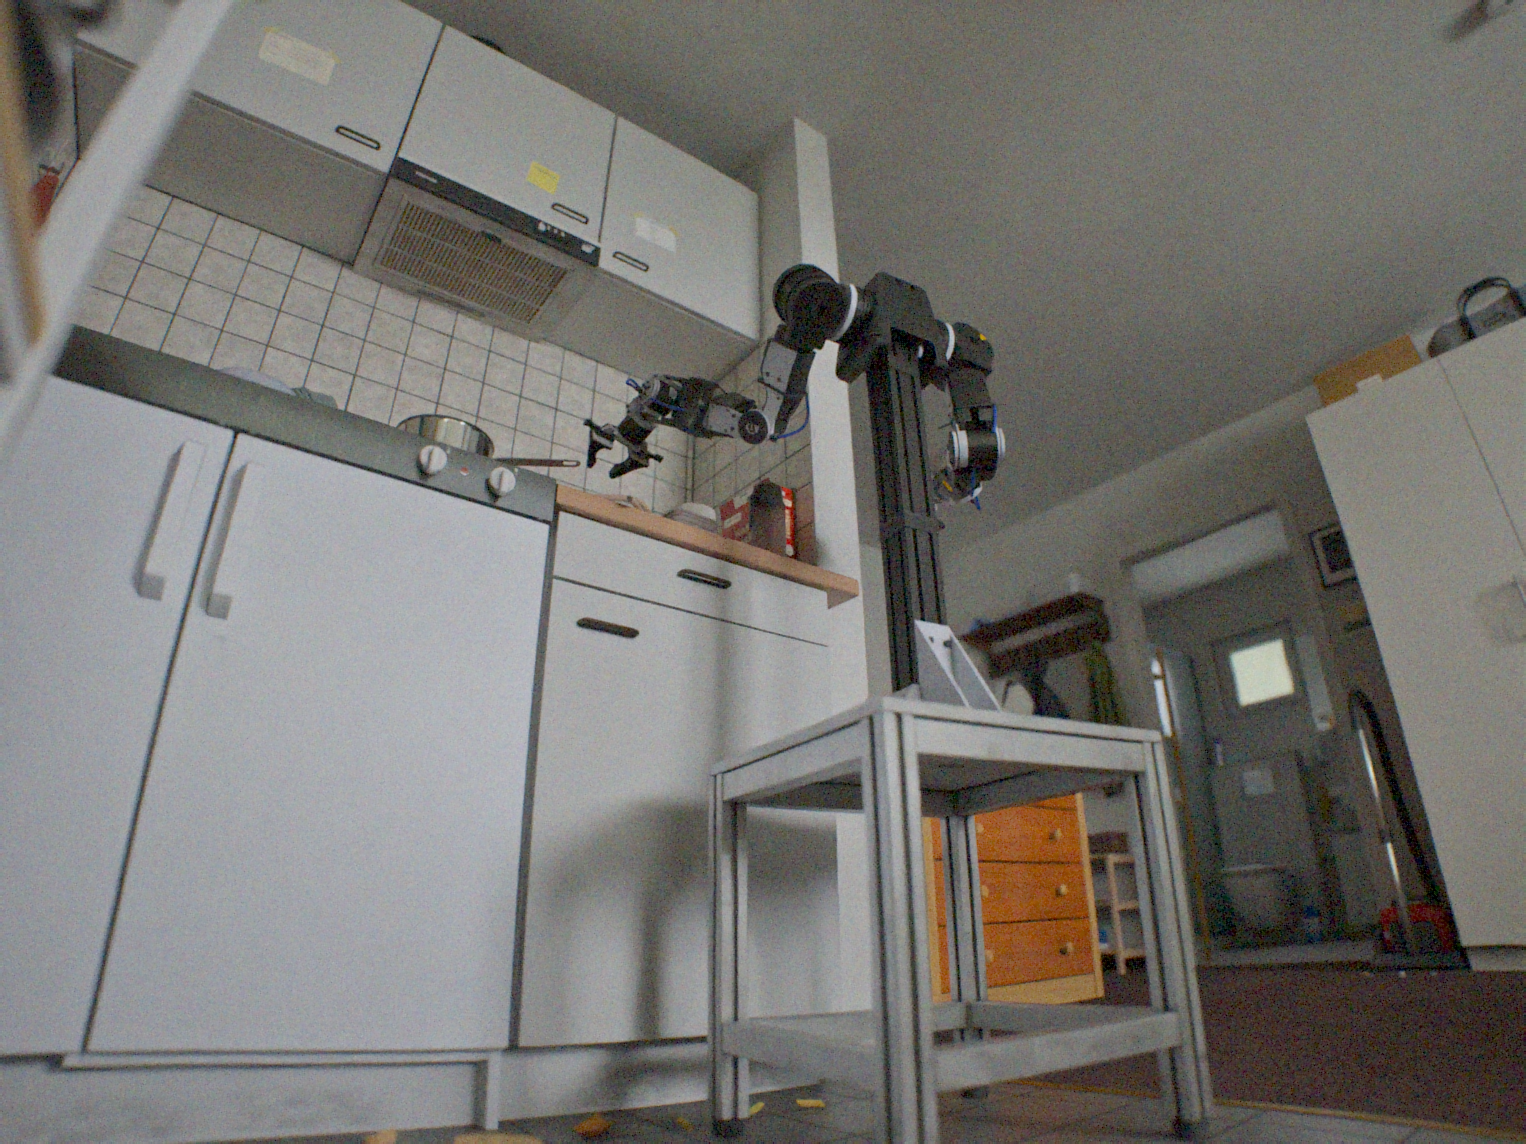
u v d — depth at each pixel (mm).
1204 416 3746
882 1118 670
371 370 1798
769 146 2438
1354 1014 1546
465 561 1131
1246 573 5441
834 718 877
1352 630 3112
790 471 1904
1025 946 2266
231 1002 777
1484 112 2196
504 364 2029
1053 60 2149
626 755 1192
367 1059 855
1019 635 4570
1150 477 4112
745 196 2355
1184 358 3357
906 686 1087
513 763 1073
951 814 1251
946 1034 1784
